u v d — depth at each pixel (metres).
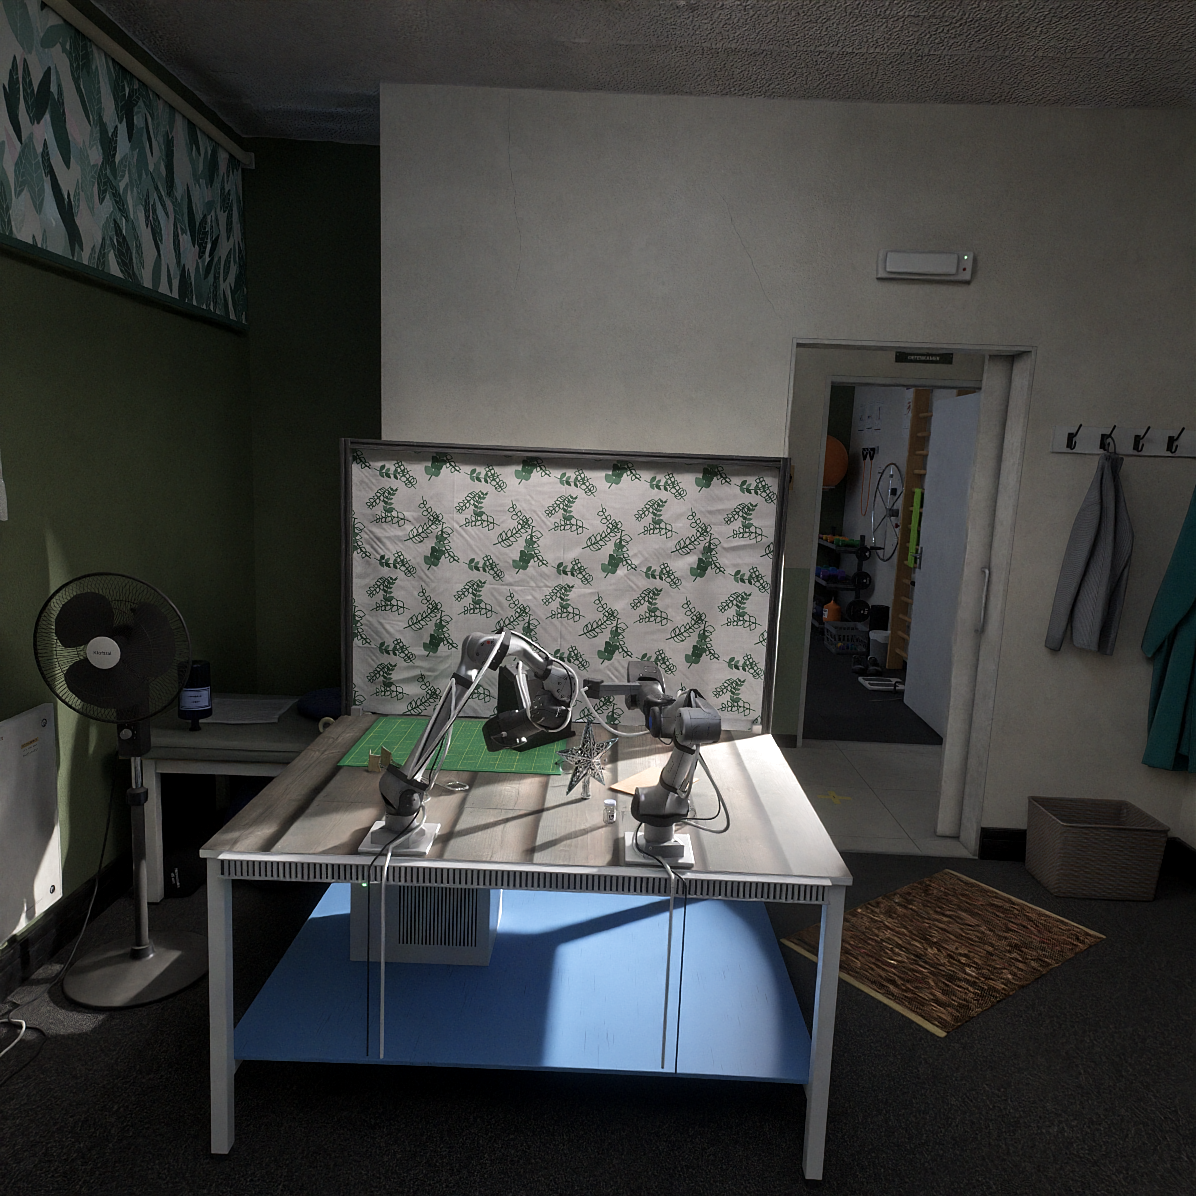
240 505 4.045
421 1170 2.008
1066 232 3.351
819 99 3.280
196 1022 2.483
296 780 2.291
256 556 4.233
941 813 3.895
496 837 1.999
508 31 2.863
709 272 3.381
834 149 3.310
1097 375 3.431
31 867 2.600
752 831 2.092
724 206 3.344
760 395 3.452
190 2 2.796
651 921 2.649
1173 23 2.686
